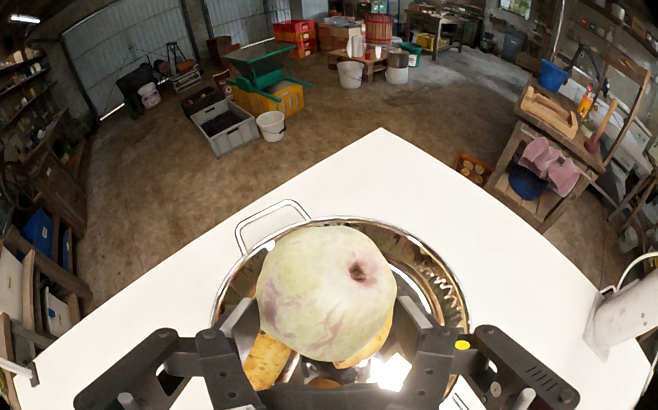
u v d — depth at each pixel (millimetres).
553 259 265
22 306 361
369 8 2754
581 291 212
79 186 1648
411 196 377
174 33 3229
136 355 50
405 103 2198
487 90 2514
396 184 396
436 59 3278
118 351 213
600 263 863
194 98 2299
